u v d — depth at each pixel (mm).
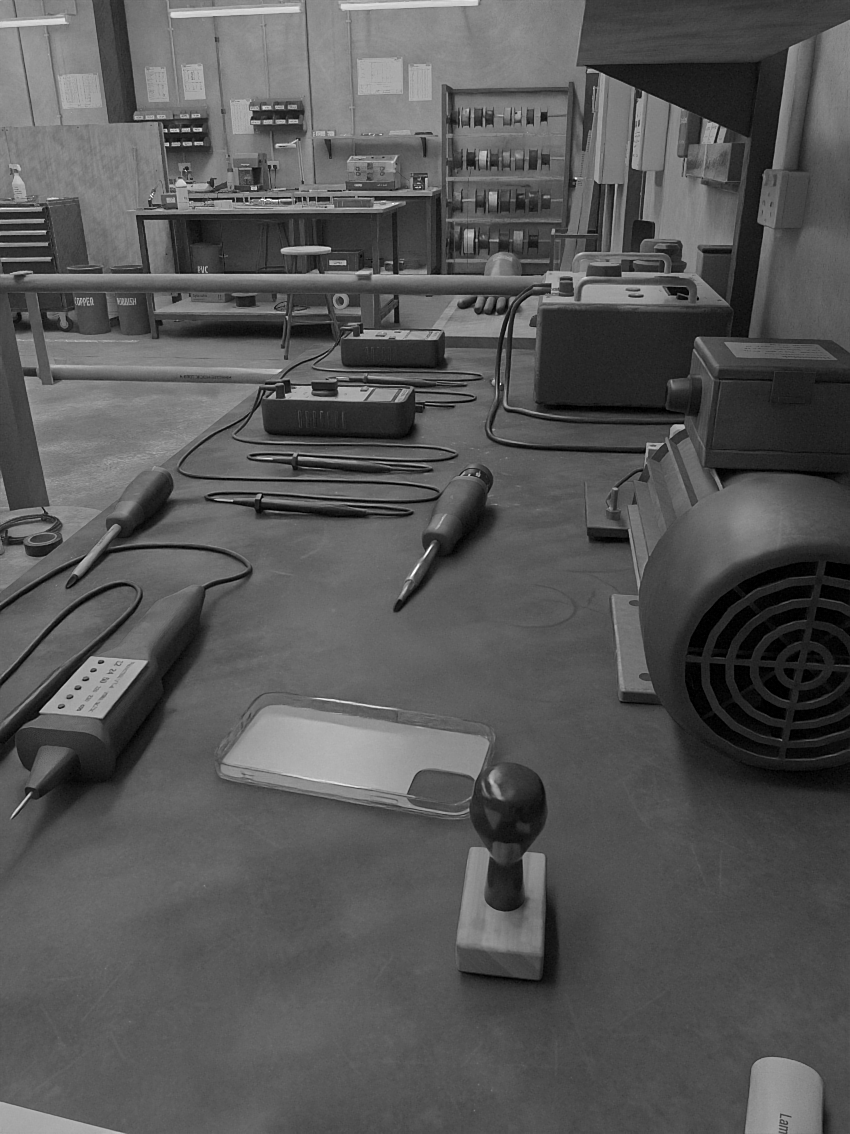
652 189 3191
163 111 8243
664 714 531
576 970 365
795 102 1171
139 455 3877
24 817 454
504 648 604
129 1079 323
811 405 480
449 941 380
